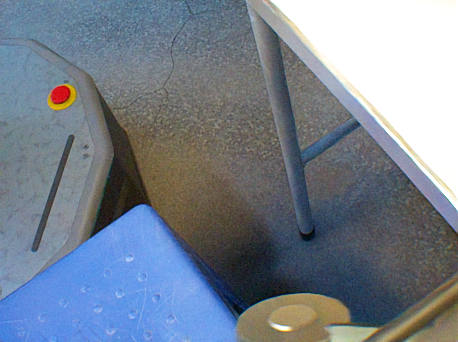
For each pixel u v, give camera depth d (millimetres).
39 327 629
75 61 1469
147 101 1349
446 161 334
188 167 1234
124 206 1032
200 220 1164
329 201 1116
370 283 1013
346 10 410
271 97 733
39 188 975
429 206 1057
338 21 407
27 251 917
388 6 402
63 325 624
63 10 1577
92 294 635
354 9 408
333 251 1063
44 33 1550
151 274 631
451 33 378
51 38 1533
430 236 1027
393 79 372
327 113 1217
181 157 1251
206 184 1203
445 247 1009
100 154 981
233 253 1111
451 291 54
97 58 1456
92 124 1018
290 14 420
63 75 1092
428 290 978
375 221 1071
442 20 385
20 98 1089
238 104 1284
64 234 917
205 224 1157
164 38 1435
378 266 1025
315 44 401
